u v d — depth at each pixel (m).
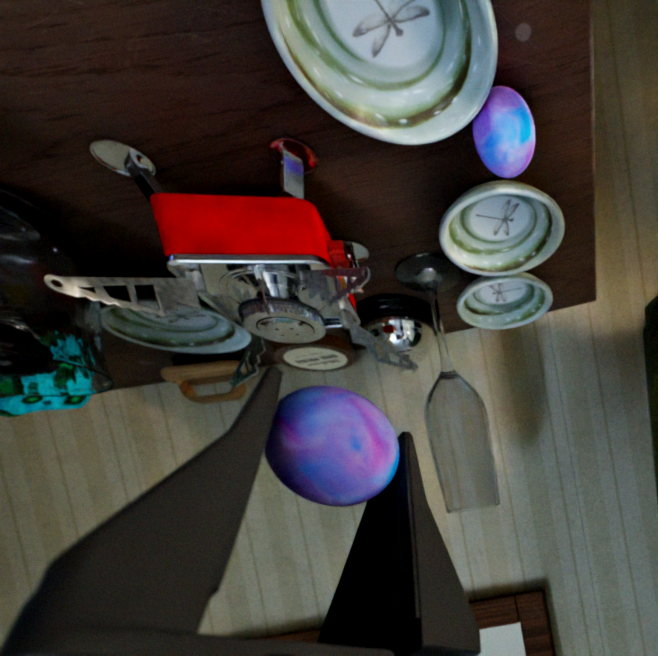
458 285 0.456
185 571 0.093
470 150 0.310
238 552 0.588
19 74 0.242
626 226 0.535
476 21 0.226
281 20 0.211
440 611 0.133
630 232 0.535
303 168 0.301
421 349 0.485
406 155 0.307
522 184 0.324
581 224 0.400
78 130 0.270
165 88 0.253
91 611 0.082
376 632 0.139
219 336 0.464
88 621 0.081
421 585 0.132
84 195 0.310
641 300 0.537
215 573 0.097
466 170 0.325
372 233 0.369
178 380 0.518
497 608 0.544
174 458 0.589
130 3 0.220
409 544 0.138
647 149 0.530
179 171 0.299
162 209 0.287
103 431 0.593
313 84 0.236
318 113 0.274
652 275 0.535
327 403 0.130
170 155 0.289
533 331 0.548
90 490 0.598
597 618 0.557
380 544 0.150
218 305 0.339
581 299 0.526
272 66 0.249
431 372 0.559
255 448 0.116
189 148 0.286
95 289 0.266
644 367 0.539
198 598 0.093
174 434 0.587
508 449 0.556
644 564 0.549
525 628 0.542
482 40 0.231
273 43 0.239
